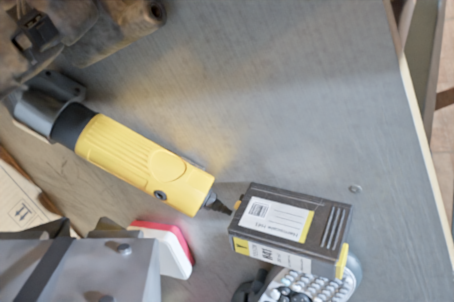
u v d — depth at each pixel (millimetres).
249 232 318
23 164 513
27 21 210
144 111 362
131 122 379
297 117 298
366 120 276
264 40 270
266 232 316
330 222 317
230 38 280
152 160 350
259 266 438
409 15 933
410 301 372
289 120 302
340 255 296
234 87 304
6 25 213
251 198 344
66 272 177
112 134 349
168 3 284
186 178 349
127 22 280
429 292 354
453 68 1081
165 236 445
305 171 327
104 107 381
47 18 212
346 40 248
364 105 270
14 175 512
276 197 342
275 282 391
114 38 293
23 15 214
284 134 312
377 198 314
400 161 285
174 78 323
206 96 321
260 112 309
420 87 496
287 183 344
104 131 349
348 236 353
